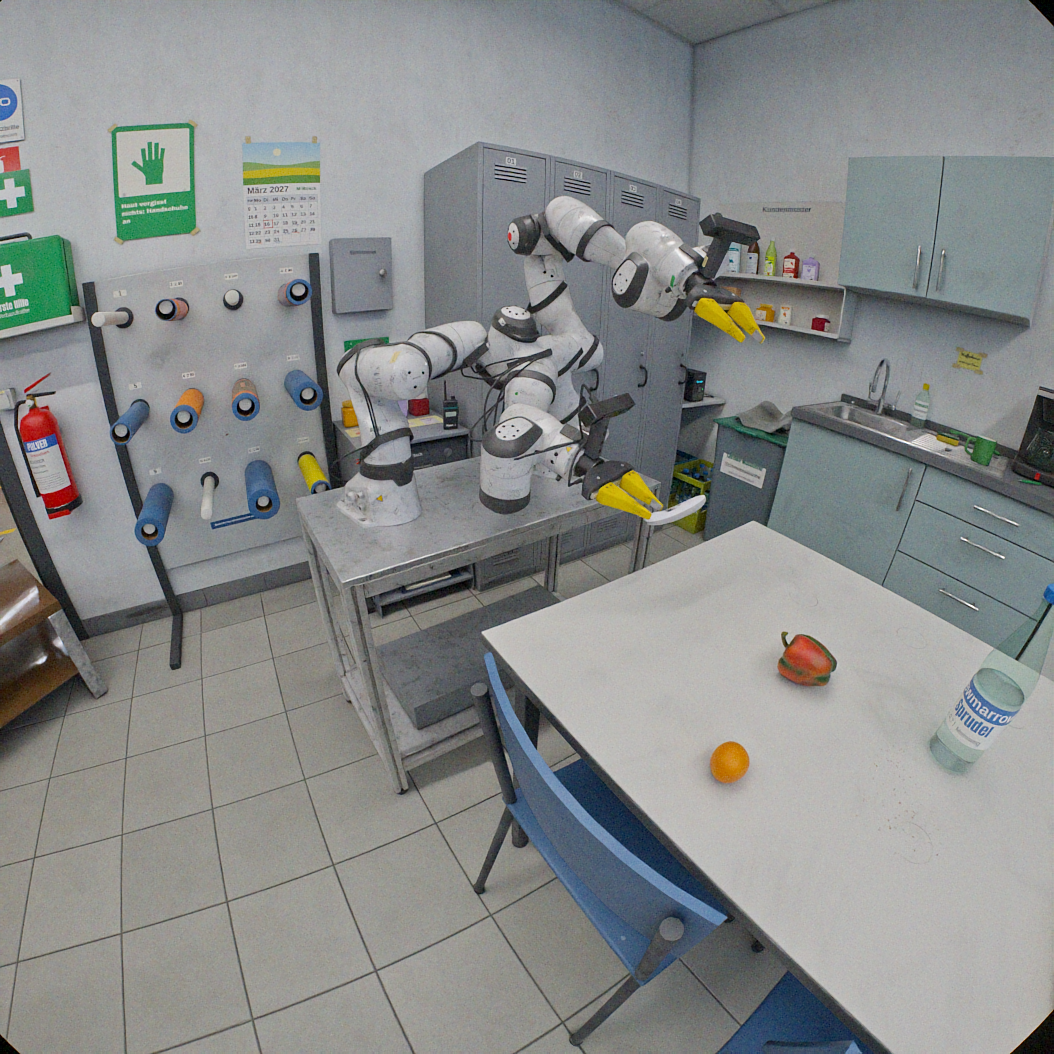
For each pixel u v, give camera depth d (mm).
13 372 1118
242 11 1010
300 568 2094
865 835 394
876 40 1212
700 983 711
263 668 1592
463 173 1405
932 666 626
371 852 1016
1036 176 839
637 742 557
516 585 2154
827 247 1827
